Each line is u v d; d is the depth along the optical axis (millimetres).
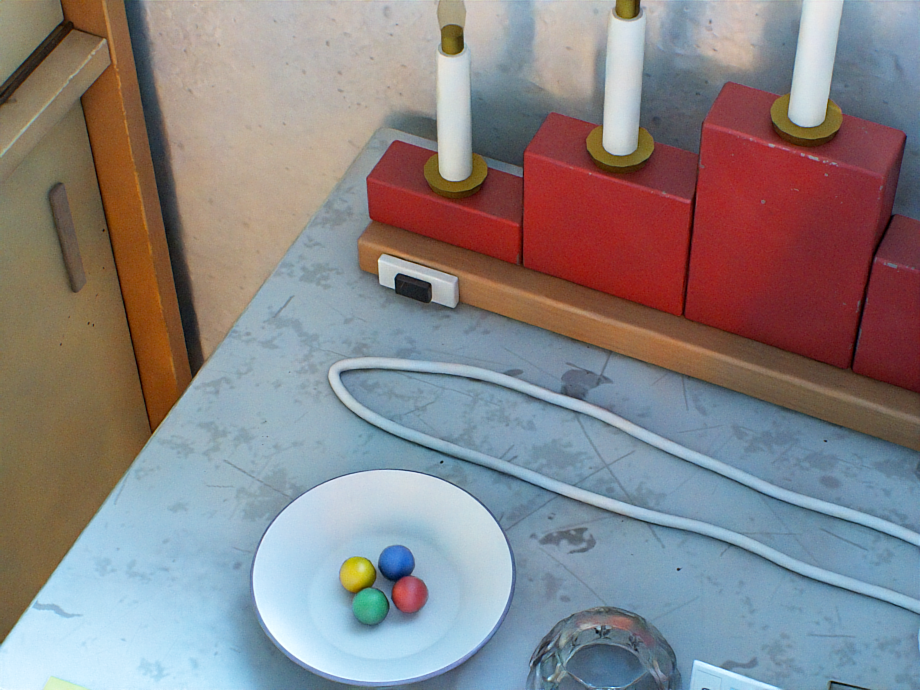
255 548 829
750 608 808
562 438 867
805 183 791
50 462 1167
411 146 917
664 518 832
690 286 864
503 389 886
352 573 792
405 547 803
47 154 1050
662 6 898
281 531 807
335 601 801
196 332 1250
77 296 1133
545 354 899
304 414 876
